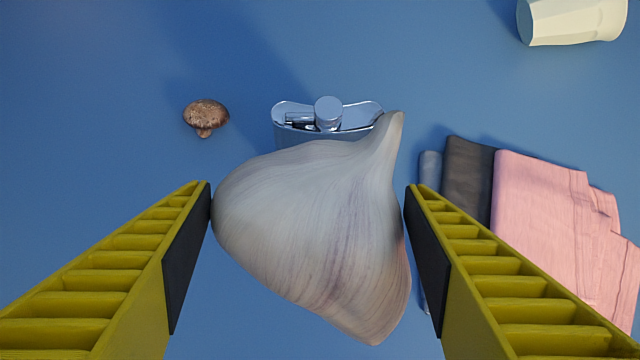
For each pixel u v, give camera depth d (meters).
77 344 0.088
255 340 0.466
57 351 0.079
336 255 0.135
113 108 0.573
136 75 0.592
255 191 0.141
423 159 0.535
